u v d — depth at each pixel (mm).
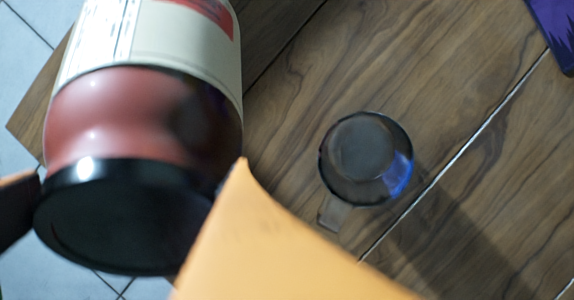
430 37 434
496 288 457
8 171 1287
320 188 459
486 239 452
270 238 83
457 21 430
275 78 450
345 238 463
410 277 462
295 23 442
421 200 453
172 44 175
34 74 1245
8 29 1236
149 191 146
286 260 72
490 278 456
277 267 70
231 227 90
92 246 172
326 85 447
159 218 161
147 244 173
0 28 1238
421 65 438
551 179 440
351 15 437
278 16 442
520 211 446
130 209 155
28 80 1249
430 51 435
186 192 148
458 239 454
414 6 432
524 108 434
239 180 134
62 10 1217
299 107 451
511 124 437
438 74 437
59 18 1221
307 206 462
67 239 167
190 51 178
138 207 154
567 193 440
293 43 444
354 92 445
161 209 156
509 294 457
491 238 452
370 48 439
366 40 439
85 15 193
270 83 450
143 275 192
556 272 450
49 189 143
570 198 441
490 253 453
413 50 437
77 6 1213
